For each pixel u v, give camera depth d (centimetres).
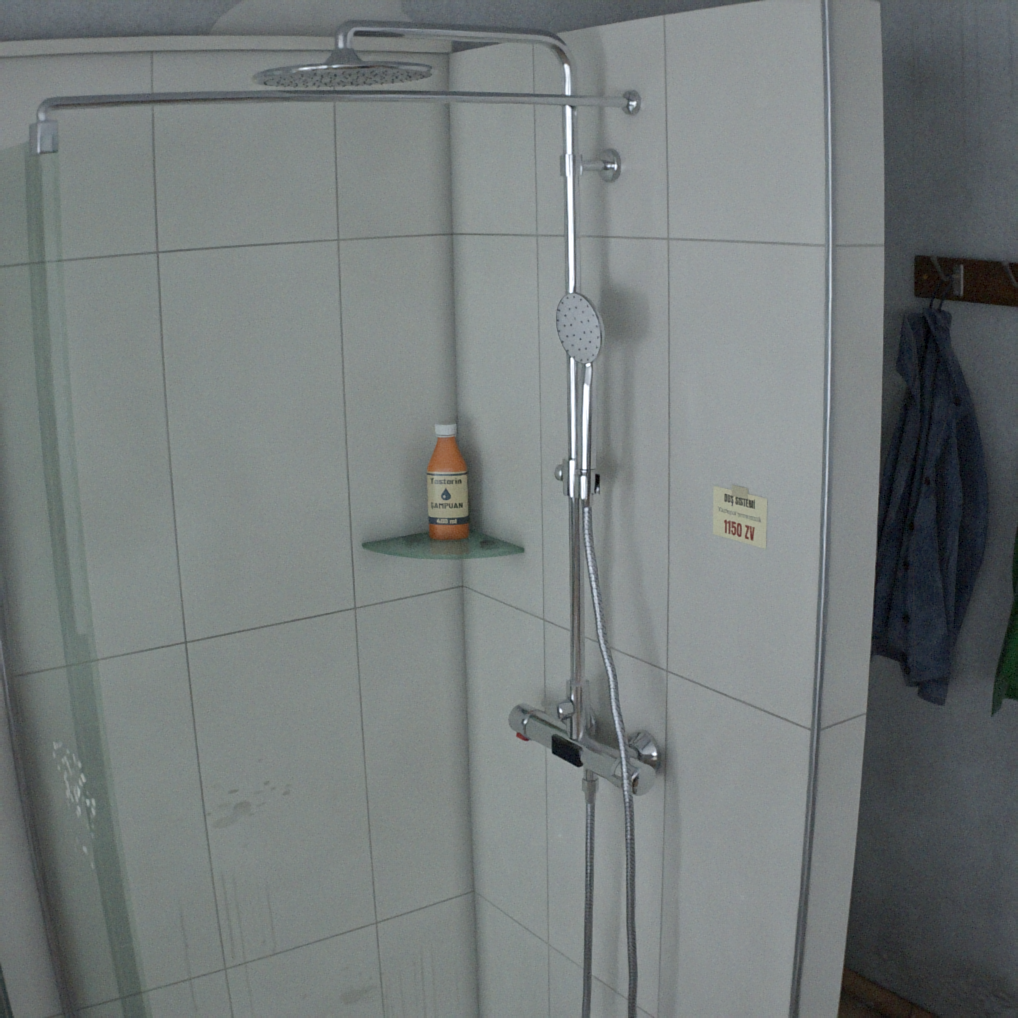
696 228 169.0
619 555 193.5
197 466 200.2
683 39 164.6
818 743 165.1
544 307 199.4
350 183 205.4
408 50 204.9
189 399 197.4
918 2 245.4
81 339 186.0
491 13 231.1
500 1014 245.9
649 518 186.5
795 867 171.3
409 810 234.4
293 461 209.2
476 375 218.0
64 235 181.5
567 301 176.9
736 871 181.6
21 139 174.8
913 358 247.7
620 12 246.7
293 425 208.1
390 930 237.1
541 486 207.4
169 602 201.7
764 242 159.3
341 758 224.5
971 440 250.1
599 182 183.8
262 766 216.1
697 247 169.5
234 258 197.1
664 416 180.4
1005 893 261.8
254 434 204.6
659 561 186.1
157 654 202.0
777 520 165.3
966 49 238.3
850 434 158.1
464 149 210.8
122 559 196.0
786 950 174.9
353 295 209.6
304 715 218.9
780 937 175.6
